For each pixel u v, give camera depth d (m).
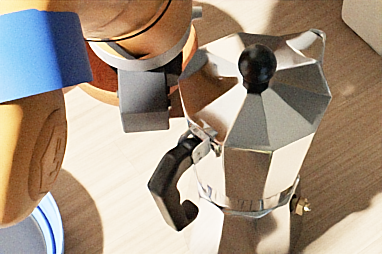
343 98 0.923
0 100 0.393
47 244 0.769
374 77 0.945
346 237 0.820
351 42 0.972
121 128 0.867
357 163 0.874
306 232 0.819
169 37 0.668
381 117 0.913
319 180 0.856
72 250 0.779
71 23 0.420
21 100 0.402
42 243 0.777
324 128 0.896
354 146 0.886
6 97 0.393
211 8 0.980
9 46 0.395
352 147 0.885
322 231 0.821
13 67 0.395
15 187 0.404
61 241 0.745
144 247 0.790
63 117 0.431
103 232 0.794
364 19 0.939
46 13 0.405
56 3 0.409
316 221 0.827
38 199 0.424
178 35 0.681
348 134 0.895
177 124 0.878
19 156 0.401
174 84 0.746
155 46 0.668
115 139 0.858
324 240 0.816
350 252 0.811
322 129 0.895
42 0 0.403
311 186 0.851
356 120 0.907
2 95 0.393
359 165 0.872
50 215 0.779
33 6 0.401
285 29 0.973
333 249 0.811
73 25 0.422
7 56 0.394
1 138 0.395
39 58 0.400
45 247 0.774
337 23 0.988
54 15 0.408
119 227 0.799
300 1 1.002
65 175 0.826
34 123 0.408
